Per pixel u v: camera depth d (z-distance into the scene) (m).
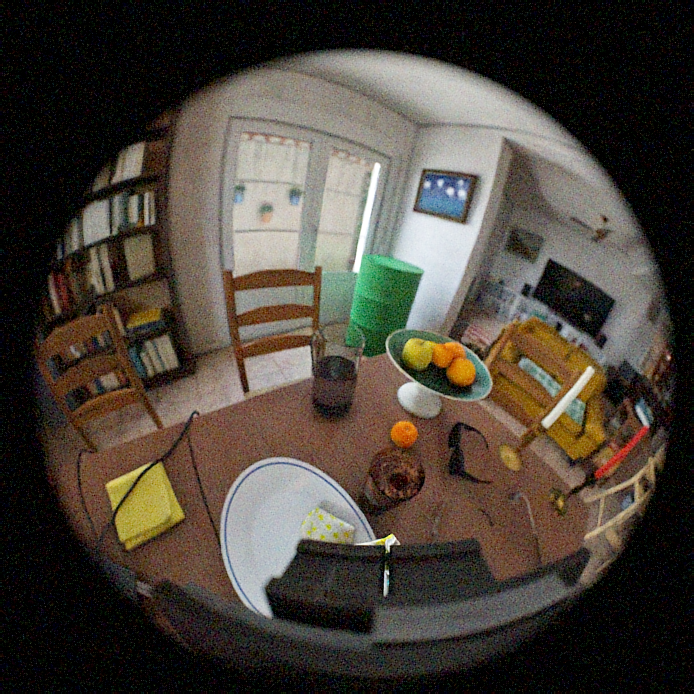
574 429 1.308
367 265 1.652
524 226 3.369
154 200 0.673
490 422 0.604
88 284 0.656
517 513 0.371
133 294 1.031
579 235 2.436
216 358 1.691
